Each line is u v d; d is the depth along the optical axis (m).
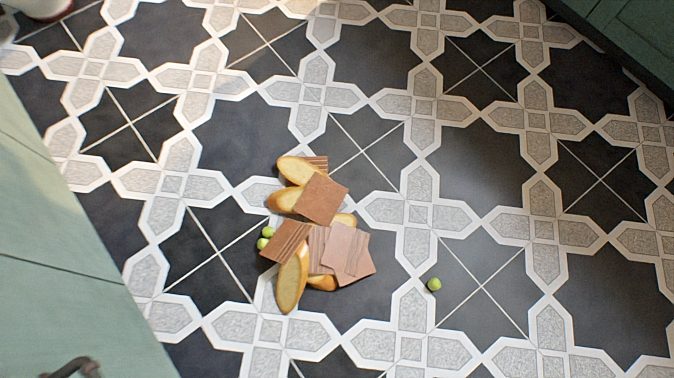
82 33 1.058
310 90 1.012
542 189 0.930
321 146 0.955
